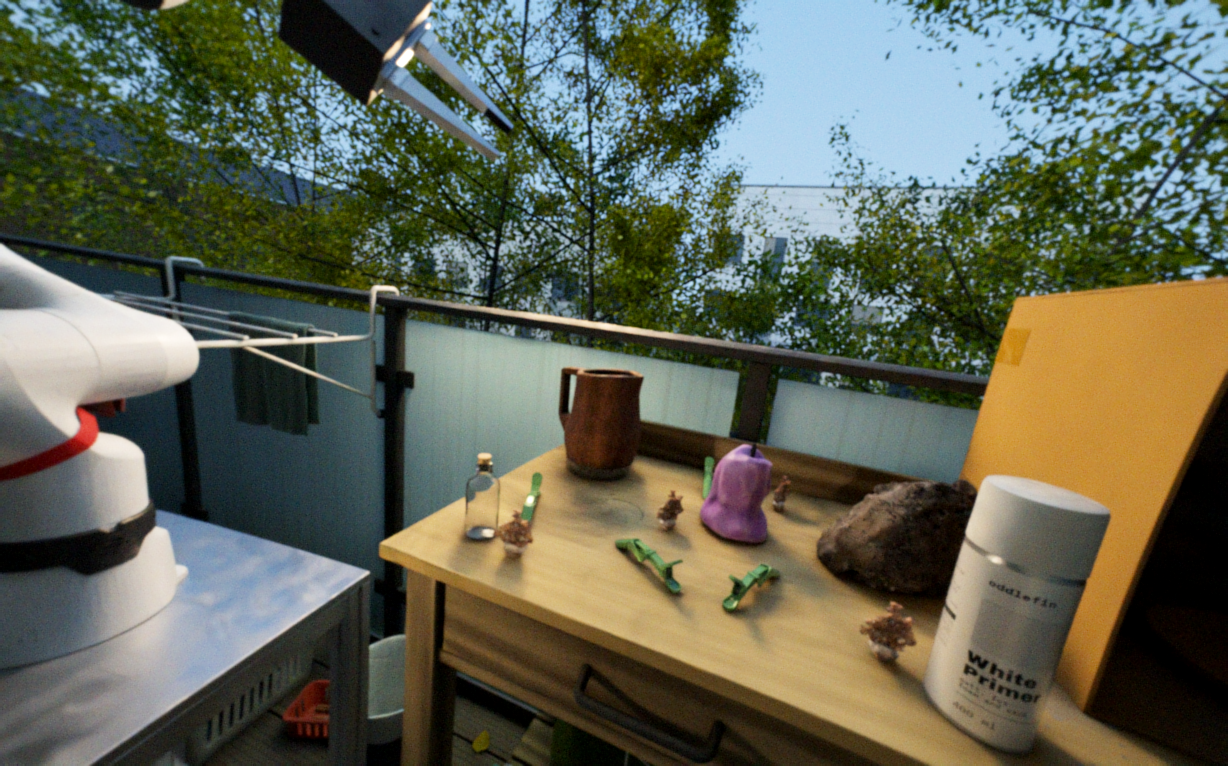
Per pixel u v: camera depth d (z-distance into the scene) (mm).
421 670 546
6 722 486
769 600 486
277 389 1122
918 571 498
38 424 497
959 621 360
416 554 495
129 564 589
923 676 408
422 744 566
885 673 405
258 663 581
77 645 561
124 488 572
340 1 396
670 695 427
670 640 412
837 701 369
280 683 1212
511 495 659
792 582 523
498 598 455
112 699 507
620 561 526
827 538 577
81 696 510
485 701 1259
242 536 791
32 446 502
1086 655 402
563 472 765
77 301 553
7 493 512
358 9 406
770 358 815
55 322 516
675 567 527
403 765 585
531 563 503
